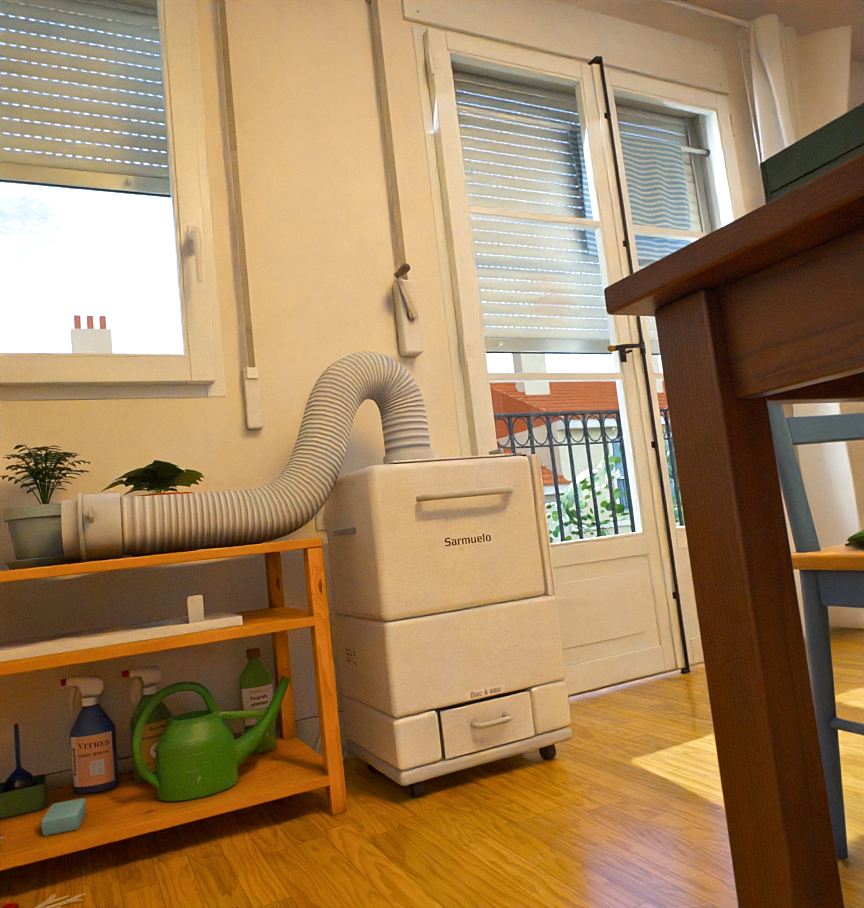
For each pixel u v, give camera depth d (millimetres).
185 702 1761
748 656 548
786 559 568
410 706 1506
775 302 531
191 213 1885
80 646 1361
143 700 1601
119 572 1737
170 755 1422
